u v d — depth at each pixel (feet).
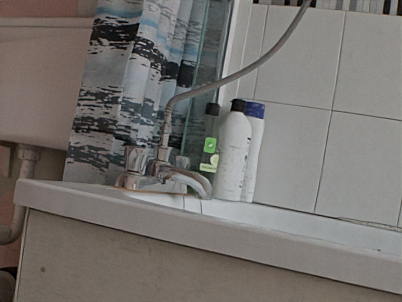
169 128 3.918
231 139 4.484
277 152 4.787
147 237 2.730
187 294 2.634
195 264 2.619
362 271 2.245
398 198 4.343
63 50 5.026
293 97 4.729
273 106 4.804
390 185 4.372
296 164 4.714
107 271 2.823
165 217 2.635
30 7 6.026
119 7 3.980
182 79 4.850
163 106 4.738
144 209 2.683
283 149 4.764
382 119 4.402
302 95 4.695
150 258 2.720
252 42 4.887
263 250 2.431
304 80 4.687
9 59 5.311
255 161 4.729
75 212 2.853
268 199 4.817
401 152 4.335
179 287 2.652
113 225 2.755
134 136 4.188
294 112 4.724
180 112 4.870
